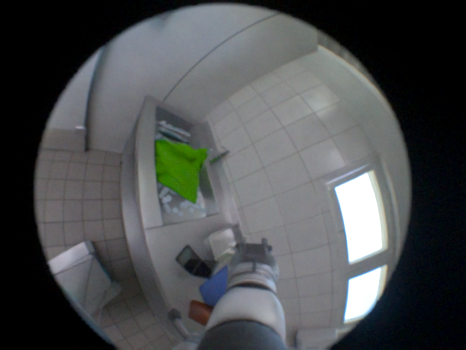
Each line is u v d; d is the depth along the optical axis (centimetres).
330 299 38.2
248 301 8.0
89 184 68.1
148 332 49.8
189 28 24.5
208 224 63.7
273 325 5.4
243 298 8.3
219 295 46.6
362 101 28.1
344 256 42.5
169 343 53.6
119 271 66.4
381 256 24.4
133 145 104.3
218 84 72.8
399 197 18.9
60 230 34.6
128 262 77.2
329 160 48.8
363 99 27.1
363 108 29.1
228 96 87.5
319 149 51.9
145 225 36.4
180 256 41.8
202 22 22.1
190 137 95.1
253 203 76.8
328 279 43.1
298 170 60.1
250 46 41.8
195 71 56.6
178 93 71.0
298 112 57.0
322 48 30.8
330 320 31.8
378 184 31.5
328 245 47.3
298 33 24.7
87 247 45.9
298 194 60.2
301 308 48.6
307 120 54.3
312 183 55.3
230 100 87.7
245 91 78.8
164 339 54.1
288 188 63.7
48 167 30.3
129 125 78.7
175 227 46.7
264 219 72.0
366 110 28.0
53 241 26.0
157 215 42.0
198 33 29.1
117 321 37.6
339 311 30.4
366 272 29.3
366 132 31.7
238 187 83.4
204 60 49.5
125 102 56.6
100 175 79.6
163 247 38.7
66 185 47.0
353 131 37.2
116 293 47.2
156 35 22.4
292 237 60.9
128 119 72.4
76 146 53.1
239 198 82.8
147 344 39.3
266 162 71.7
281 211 65.9
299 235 58.5
